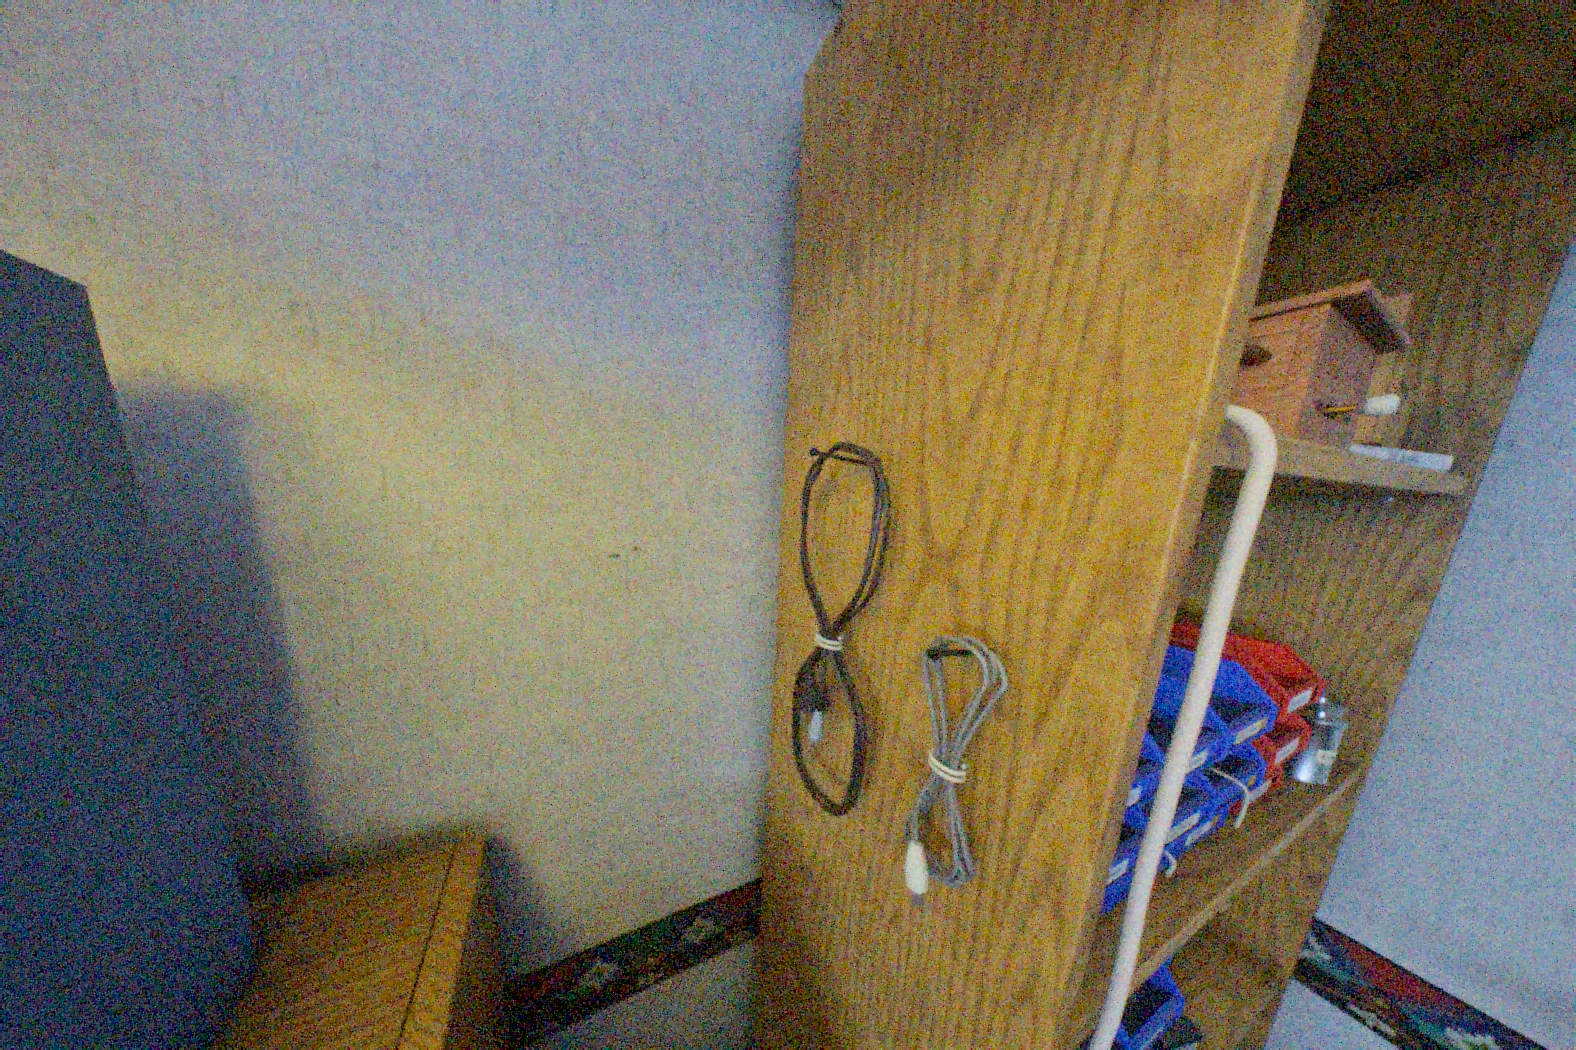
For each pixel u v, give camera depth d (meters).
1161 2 0.147
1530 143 0.365
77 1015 0.163
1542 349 0.383
